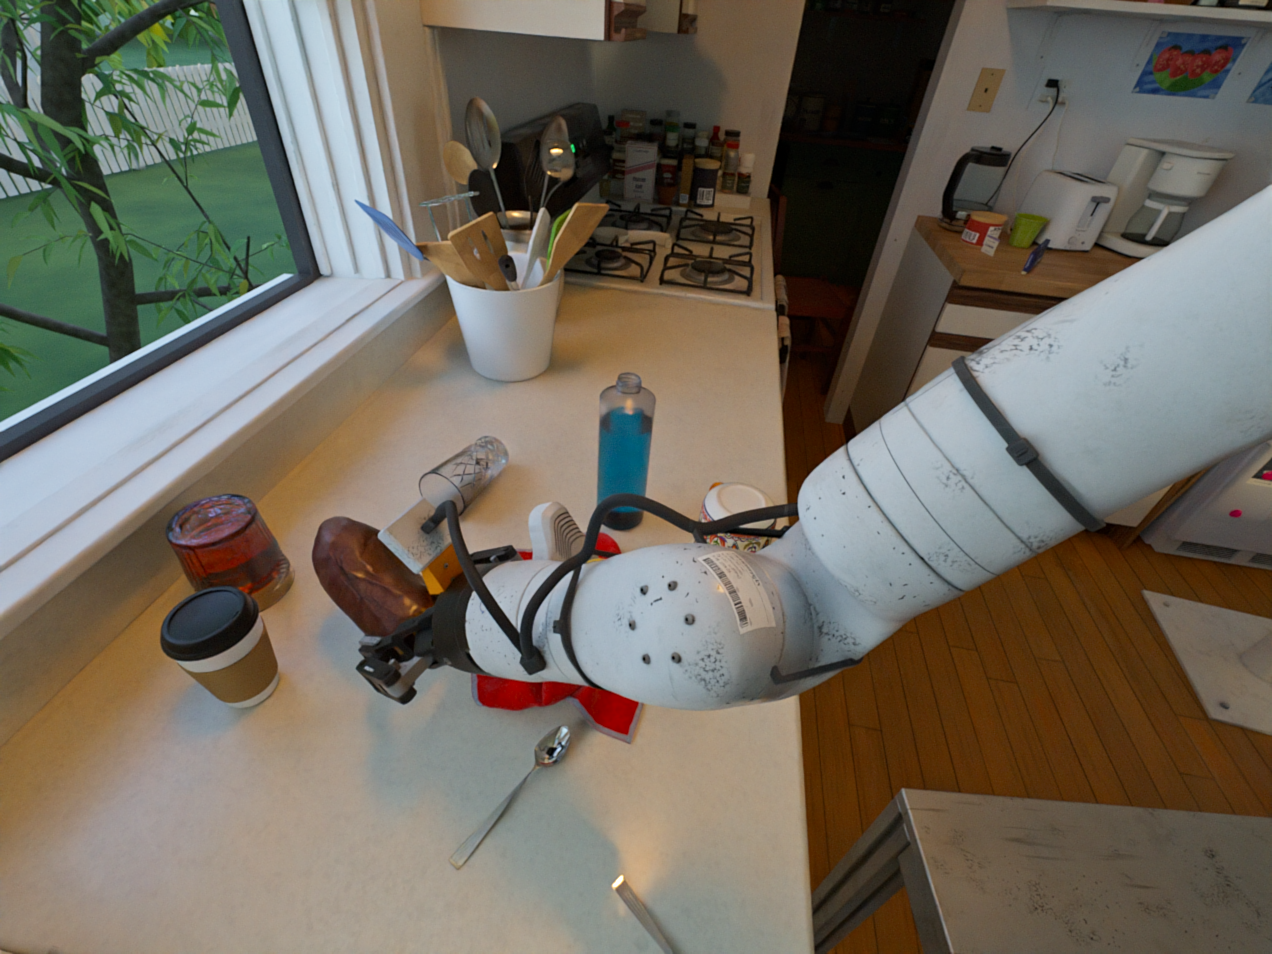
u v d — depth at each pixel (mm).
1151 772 1433
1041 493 172
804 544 265
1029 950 446
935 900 469
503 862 419
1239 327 142
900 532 192
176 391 679
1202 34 1635
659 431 867
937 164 1939
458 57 1030
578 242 832
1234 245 141
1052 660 1677
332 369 758
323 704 503
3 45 2056
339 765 464
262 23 769
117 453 571
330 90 809
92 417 635
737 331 1168
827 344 3271
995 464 174
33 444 594
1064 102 1750
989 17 1693
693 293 1294
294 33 764
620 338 1108
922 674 1612
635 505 264
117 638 540
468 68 1073
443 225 1037
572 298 1247
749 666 215
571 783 464
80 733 470
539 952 380
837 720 1488
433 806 445
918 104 3479
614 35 848
